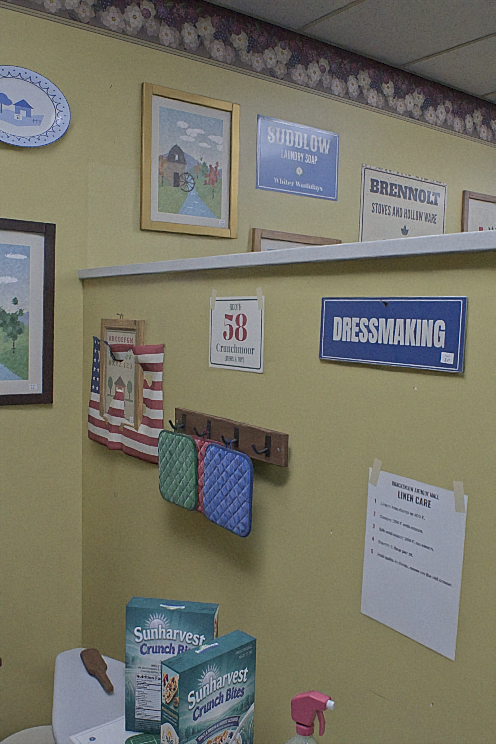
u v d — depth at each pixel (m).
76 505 2.357
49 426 2.276
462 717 1.094
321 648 1.370
